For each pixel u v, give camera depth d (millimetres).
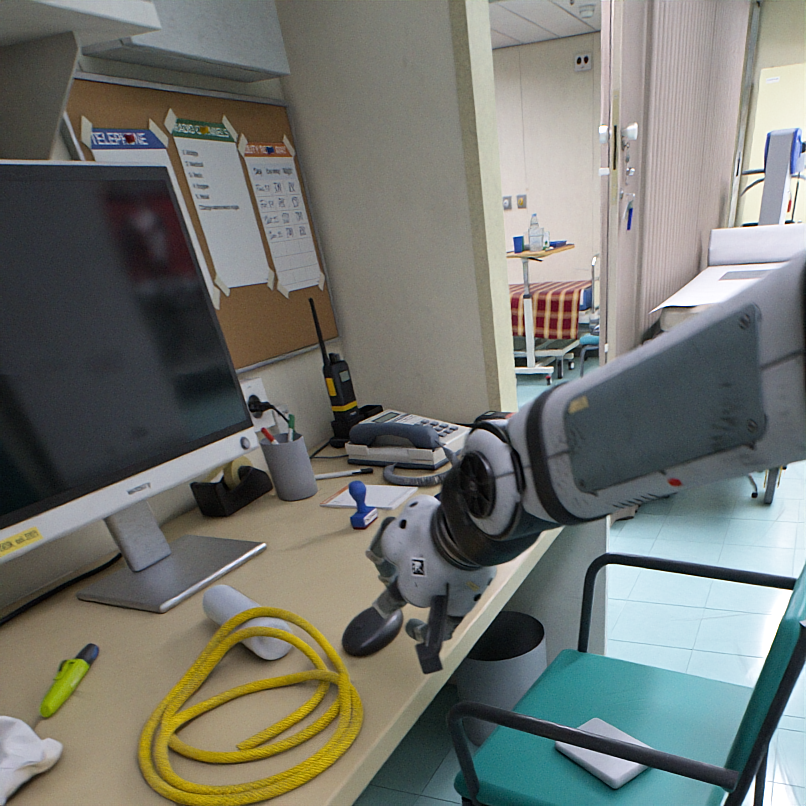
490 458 374
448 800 1600
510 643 1773
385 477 1162
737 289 2464
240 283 1130
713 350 245
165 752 580
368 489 1135
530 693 1143
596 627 1670
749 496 3030
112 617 827
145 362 807
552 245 4879
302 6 1071
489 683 1566
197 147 1008
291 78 1140
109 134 883
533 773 981
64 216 691
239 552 934
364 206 1235
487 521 402
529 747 1029
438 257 1250
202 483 1062
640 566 1097
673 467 286
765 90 4147
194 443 895
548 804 931
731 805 743
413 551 500
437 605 515
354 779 567
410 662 694
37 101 722
